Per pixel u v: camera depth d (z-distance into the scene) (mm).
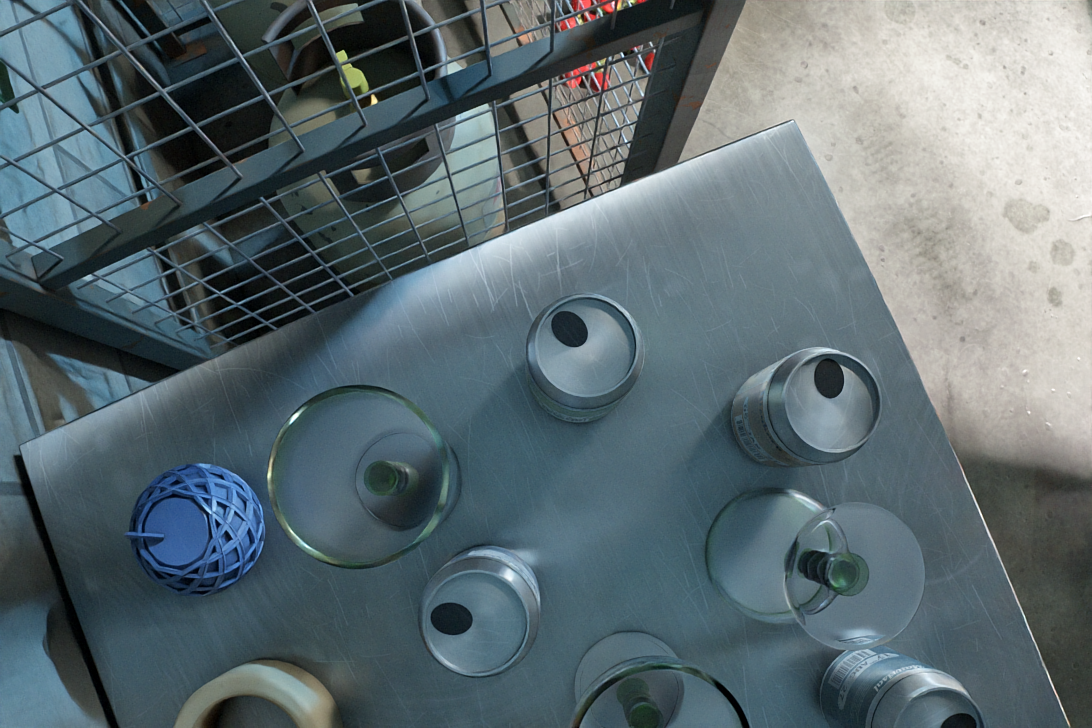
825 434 442
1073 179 1471
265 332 1421
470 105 624
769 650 535
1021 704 530
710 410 555
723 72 1489
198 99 1476
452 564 445
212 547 473
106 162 983
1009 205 1462
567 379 445
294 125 567
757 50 1496
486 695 530
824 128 1477
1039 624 1365
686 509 546
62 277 597
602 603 538
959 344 1427
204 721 496
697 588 540
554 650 534
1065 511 1390
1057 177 1471
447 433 552
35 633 498
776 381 455
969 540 544
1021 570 1377
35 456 547
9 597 488
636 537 544
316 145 603
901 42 1502
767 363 559
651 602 538
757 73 1489
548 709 529
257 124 1470
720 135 1473
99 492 544
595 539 544
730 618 537
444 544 542
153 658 531
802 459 456
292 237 1443
